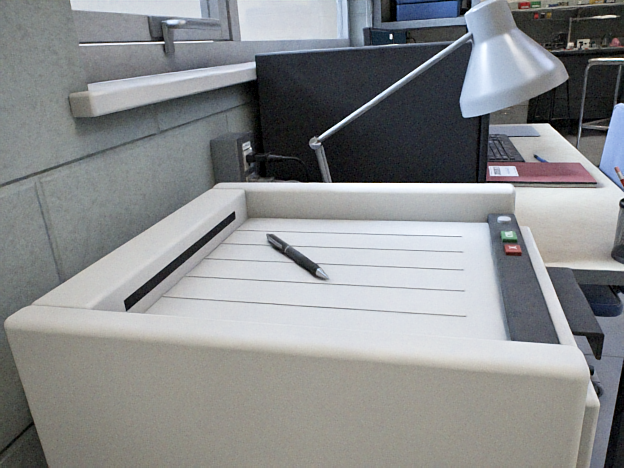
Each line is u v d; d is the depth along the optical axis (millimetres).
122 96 510
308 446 323
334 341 300
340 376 298
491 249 515
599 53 5193
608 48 5124
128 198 567
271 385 313
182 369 325
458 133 815
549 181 1268
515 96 610
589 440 308
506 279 424
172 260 479
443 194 591
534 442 283
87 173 501
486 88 628
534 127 2076
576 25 5734
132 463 369
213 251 555
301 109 861
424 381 286
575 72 5871
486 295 425
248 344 308
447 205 594
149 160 604
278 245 537
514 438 285
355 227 600
